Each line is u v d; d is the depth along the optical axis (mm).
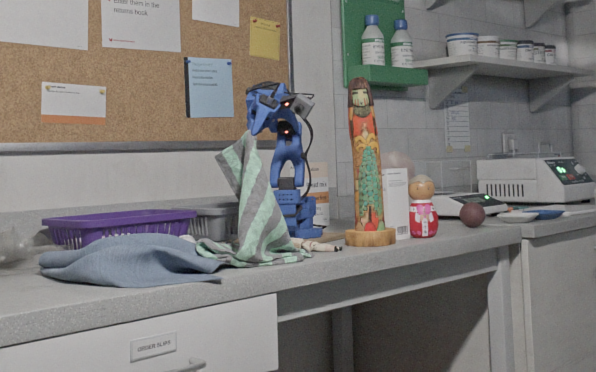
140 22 1808
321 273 1337
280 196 1595
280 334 2057
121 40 1767
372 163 1547
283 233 1340
